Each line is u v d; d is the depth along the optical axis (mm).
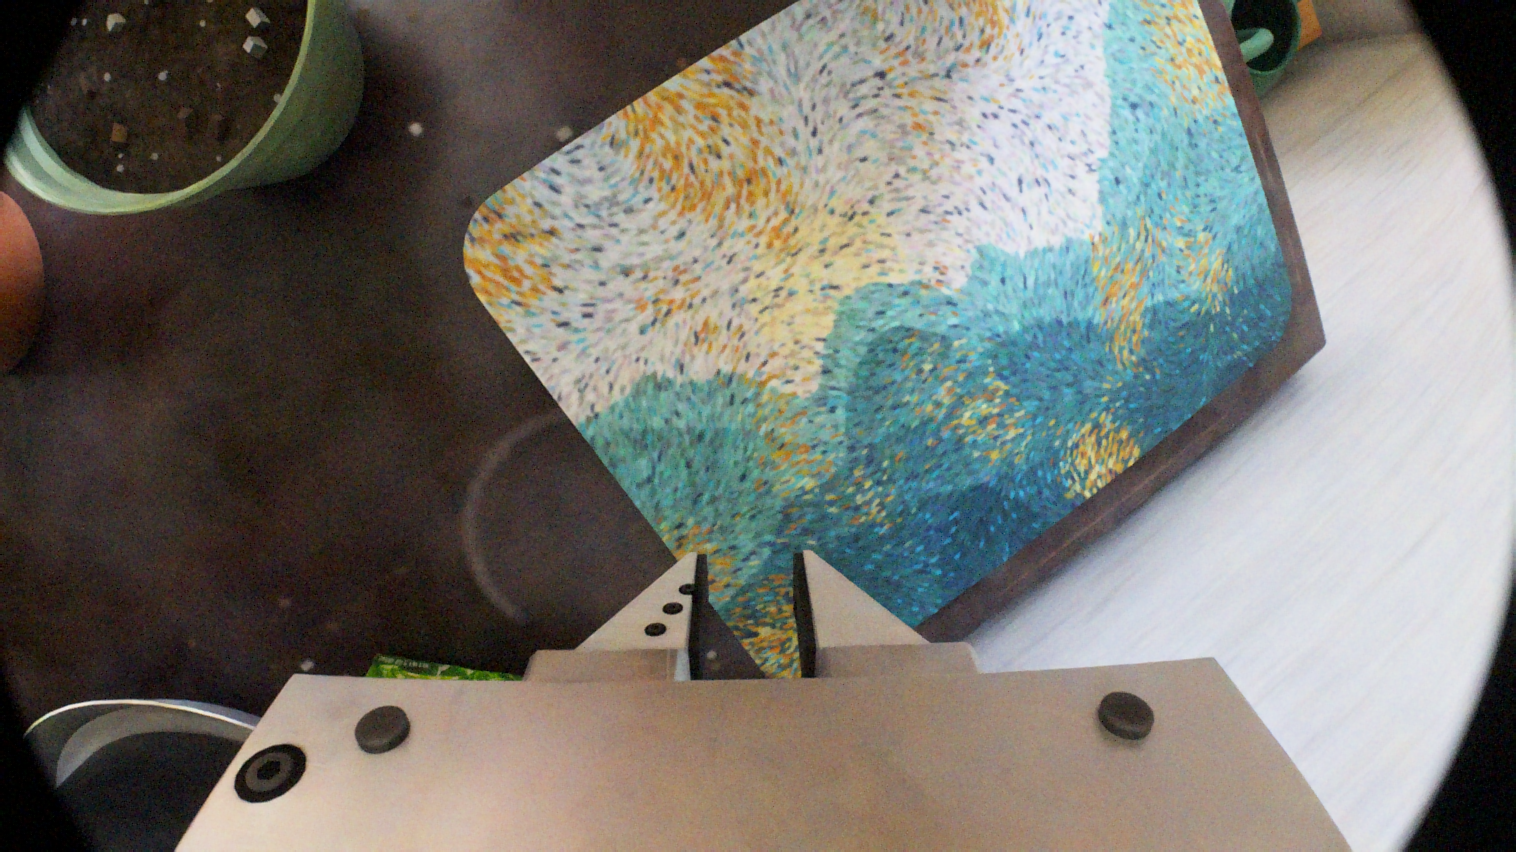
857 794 68
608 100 215
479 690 81
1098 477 289
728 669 274
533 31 205
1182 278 276
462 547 238
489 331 223
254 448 214
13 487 196
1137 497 302
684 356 236
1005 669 293
